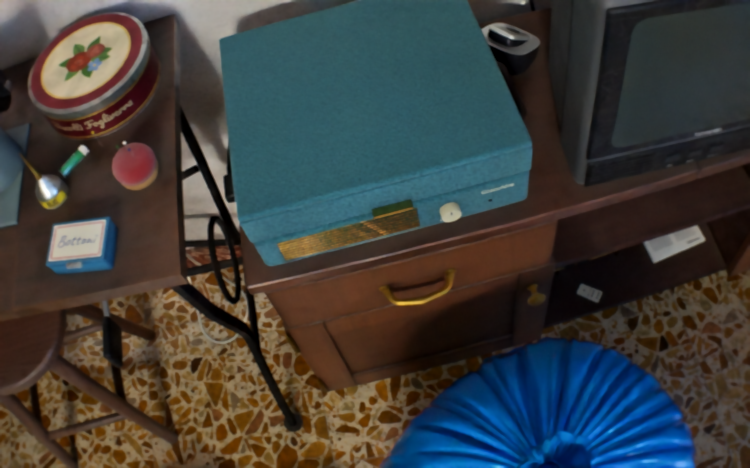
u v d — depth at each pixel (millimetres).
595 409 762
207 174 1232
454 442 776
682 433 765
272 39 986
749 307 1371
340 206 837
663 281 1303
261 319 1566
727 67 734
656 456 719
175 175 867
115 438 1436
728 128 840
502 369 859
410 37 944
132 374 1527
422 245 915
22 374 1071
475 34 929
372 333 1126
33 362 1082
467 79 886
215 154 1363
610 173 883
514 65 1034
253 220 826
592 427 739
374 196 835
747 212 1160
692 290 1426
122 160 845
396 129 857
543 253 1000
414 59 920
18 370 1077
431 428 834
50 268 814
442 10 966
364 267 928
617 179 900
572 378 793
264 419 1424
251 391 1466
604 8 655
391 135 853
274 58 962
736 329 1350
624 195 913
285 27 996
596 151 838
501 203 908
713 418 1249
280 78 938
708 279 1432
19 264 825
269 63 958
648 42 688
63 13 1019
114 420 1299
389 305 1042
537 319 1210
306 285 939
